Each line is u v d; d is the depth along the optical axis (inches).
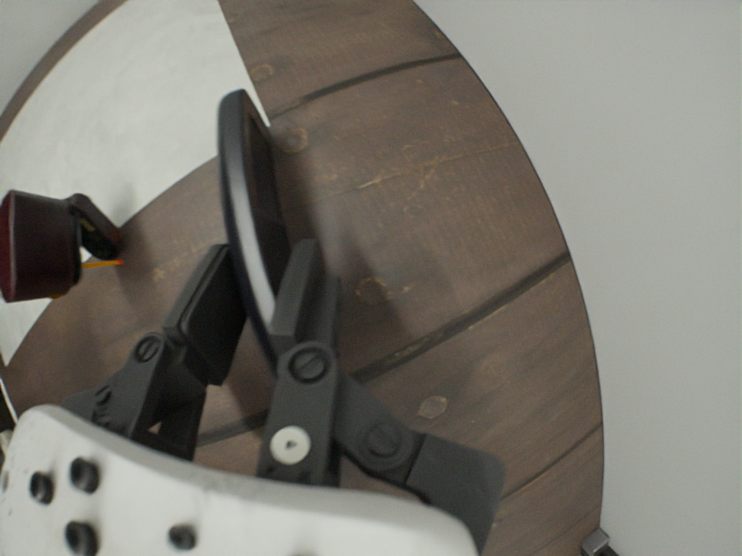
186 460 2.11
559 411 5.70
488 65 4.70
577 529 6.21
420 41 5.13
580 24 2.16
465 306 5.38
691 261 2.34
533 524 5.89
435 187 5.26
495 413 5.53
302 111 5.01
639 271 3.61
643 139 2.45
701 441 2.11
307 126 5.03
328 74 5.01
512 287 5.45
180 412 2.48
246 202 3.10
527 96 4.32
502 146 5.35
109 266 4.73
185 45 4.62
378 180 5.17
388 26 5.06
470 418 5.48
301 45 4.92
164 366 2.15
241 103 3.06
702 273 2.16
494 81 4.89
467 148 5.29
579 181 4.29
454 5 4.11
